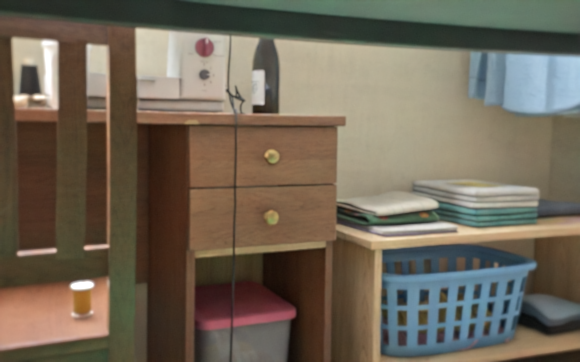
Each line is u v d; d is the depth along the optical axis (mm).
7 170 786
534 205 1873
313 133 1432
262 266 1876
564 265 2233
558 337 1959
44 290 1091
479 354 1792
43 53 1603
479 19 824
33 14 663
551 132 2351
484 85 2086
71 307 994
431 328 1748
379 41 823
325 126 1481
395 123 2063
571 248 2204
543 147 2341
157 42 1717
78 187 820
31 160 1580
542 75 1817
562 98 1809
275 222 1377
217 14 736
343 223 1812
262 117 1360
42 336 865
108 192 850
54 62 1227
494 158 2250
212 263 1809
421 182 2035
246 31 751
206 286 1774
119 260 857
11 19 752
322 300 1517
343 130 1983
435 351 1771
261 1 713
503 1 706
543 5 732
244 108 1837
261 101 1725
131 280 868
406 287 1695
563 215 2094
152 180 1656
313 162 1439
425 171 2130
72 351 858
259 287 1769
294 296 1668
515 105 1887
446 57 2126
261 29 758
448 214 1896
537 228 1817
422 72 2090
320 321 1529
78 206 825
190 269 1357
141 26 713
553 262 2276
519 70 1872
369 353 1635
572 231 1858
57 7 670
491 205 1807
